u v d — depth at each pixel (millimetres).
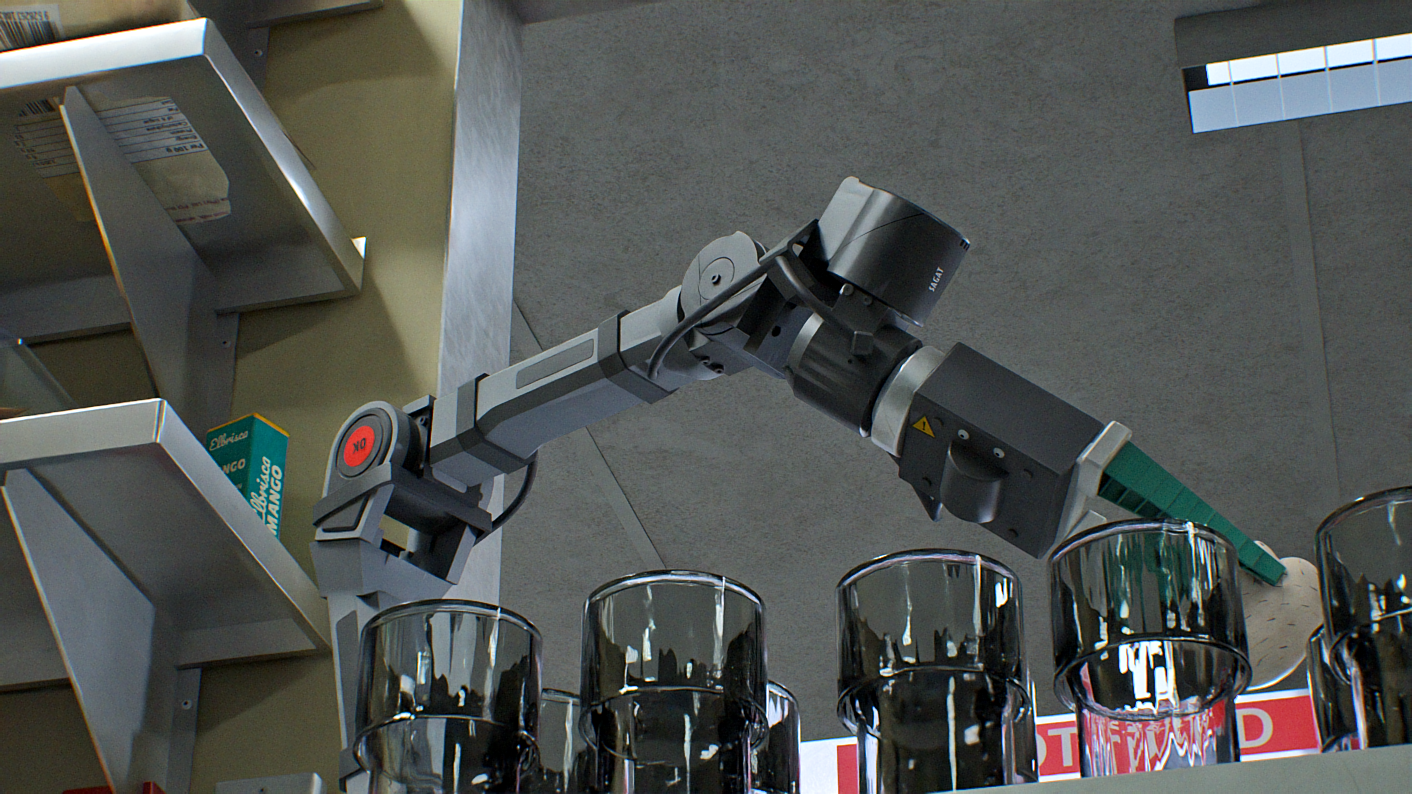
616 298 4184
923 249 1413
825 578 4973
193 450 1707
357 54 2200
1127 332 4271
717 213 3993
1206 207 3984
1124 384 4403
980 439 1373
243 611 1918
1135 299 4191
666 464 4617
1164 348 4311
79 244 2056
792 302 1451
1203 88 3724
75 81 1838
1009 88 3743
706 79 3723
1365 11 3542
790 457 4599
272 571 1810
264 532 1805
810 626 5138
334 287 2070
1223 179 3925
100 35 1875
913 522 4794
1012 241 4057
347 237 2044
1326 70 3597
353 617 1592
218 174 1980
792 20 3617
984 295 4181
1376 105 3642
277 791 1833
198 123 1929
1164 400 4446
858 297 1418
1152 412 4478
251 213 2023
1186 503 1345
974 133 3830
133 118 1922
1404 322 4249
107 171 1920
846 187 1456
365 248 2081
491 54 2257
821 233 1454
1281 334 4277
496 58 2271
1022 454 1362
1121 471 1348
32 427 1686
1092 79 3726
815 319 1422
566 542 4852
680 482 4670
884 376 1407
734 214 3995
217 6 2167
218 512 1734
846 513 4765
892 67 3703
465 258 2110
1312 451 4588
